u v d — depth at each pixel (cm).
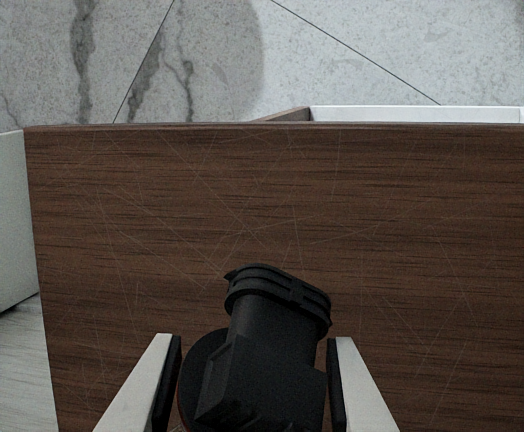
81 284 44.1
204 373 14.9
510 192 34.9
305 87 110.3
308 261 39.1
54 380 46.6
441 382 38.2
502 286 36.0
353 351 15.8
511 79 100.4
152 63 117.3
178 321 42.5
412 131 35.8
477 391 37.7
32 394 94.3
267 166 38.6
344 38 106.7
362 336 39.0
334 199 37.9
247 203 39.4
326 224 38.3
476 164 35.1
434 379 38.3
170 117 118.4
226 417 13.9
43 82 124.7
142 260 42.3
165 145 40.2
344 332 39.3
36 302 127.9
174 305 42.3
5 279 123.4
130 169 41.2
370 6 104.5
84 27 119.8
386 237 37.4
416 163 36.1
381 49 105.4
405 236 37.1
